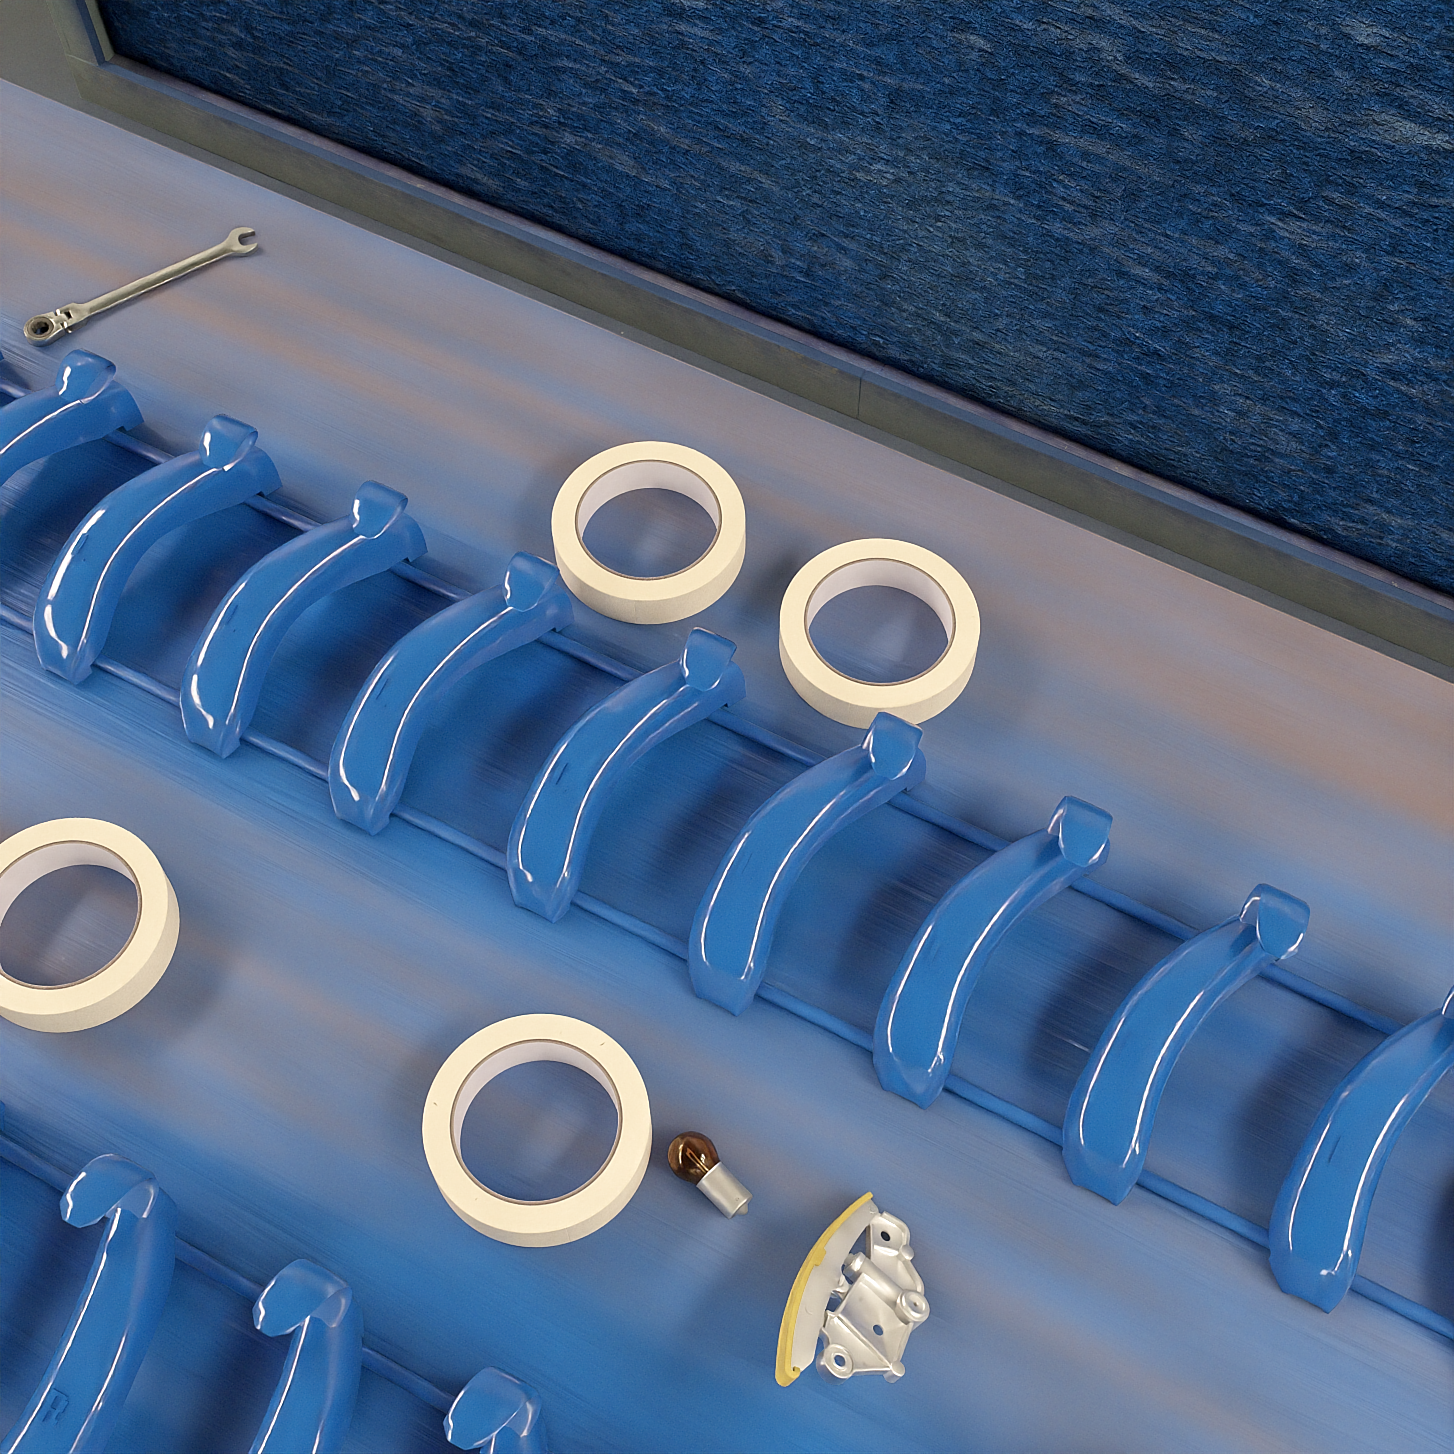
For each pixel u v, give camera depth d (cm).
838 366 208.5
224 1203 96.5
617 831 106.0
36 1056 100.2
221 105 234.0
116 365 121.4
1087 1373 92.3
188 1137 98.1
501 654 109.4
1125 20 163.1
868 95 183.5
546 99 205.8
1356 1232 92.3
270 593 108.0
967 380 208.5
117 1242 91.4
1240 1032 100.2
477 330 122.4
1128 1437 90.9
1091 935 102.8
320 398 120.0
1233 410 192.7
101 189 128.4
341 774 105.0
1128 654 110.9
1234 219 174.0
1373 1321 93.3
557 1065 99.7
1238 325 183.6
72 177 128.9
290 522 115.1
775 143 194.5
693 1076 99.4
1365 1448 90.6
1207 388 192.1
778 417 119.0
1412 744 108.0
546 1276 94.7
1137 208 178.4
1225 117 165.9
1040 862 100.1
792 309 213.3
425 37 207.4
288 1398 87.8
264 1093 99.2
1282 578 200.2
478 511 116.0
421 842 105.8
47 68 240.7
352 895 104.3
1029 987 101.5
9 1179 97.2
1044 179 181.1
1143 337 190.9
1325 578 197.0
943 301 200.7
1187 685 109.9
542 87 204.7
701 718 108.0
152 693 109.8
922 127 183.4
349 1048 100.3
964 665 107.8
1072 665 110.6
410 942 103.0
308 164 225.8
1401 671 110.2
